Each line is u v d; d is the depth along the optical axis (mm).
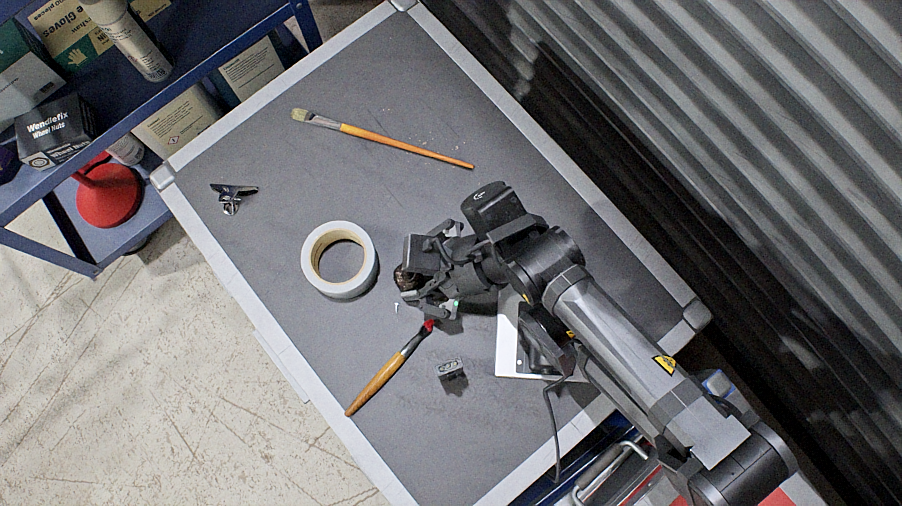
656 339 879
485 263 740
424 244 739
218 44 1146
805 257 1049
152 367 1489
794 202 983
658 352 564
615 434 1068
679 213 1327
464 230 920
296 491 1418
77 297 1533
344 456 1437
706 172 1122
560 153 946
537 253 642
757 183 1022
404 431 853
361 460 843
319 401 862
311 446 1443
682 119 1102
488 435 851
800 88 807
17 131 1044
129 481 1424
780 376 1398
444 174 942
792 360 1316
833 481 1400
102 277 1545
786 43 786
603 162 1456
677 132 1129
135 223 1438
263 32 1144
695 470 505
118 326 1514
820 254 994
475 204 693
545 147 949
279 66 1454
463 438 850
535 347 762
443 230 835
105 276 1545
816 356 1193
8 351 1500
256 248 917
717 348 1481
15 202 1040
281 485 1422
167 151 1419
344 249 915
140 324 1515
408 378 870
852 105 757
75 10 1097
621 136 1304
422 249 744
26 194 1045
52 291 1537
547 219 923
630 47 1081
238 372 1485
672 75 1042
